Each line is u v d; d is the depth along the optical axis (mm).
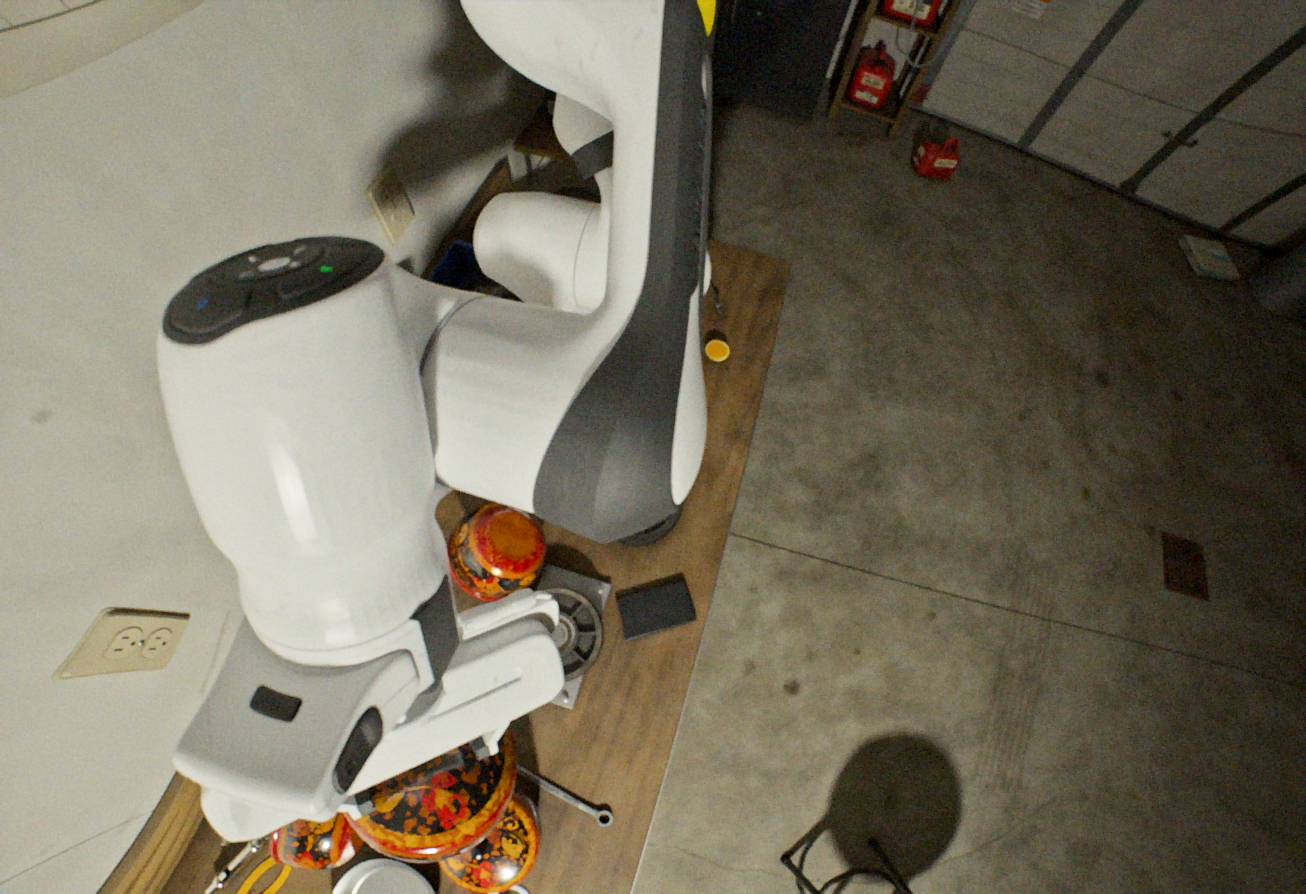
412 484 171
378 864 541
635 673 689
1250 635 1697
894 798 1416
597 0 181
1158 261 2500
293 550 143
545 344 199
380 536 161
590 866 588
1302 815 1469
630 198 194
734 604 1609
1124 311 2296
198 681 533
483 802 301
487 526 626
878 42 2483
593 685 678
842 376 1959
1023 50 2223
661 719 669
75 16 295
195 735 148
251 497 131
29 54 284
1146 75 2128
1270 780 1499
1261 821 1448
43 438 331
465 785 301
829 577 1666
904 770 1450
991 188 2526
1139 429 2022
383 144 619
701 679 1516
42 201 299
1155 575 1762
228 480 127
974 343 2090
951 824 1391
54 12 289
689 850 1327
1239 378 2226
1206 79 2080
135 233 352
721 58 2300
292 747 151
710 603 734
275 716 156
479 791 303
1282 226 2530
